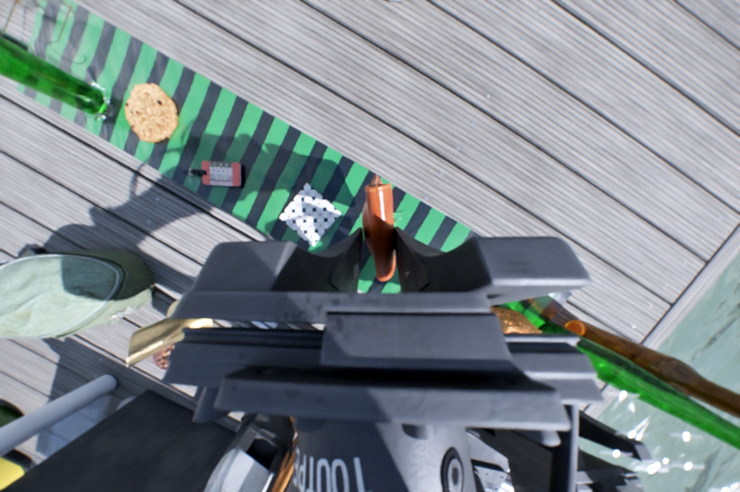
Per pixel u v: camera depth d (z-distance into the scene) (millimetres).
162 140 327
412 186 329
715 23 280
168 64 310
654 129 305
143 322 381
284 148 325
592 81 297
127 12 300
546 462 100
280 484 82
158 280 366
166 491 296
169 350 374
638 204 323
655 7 280
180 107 319
